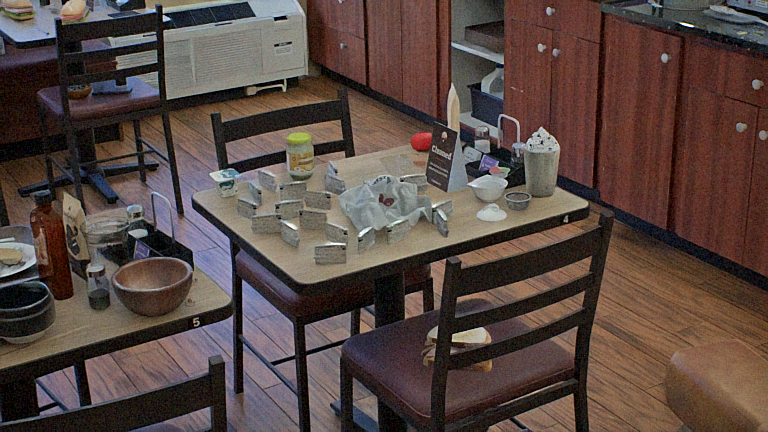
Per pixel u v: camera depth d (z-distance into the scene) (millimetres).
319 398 3267
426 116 5557
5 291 2115
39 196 2174
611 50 4094
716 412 2631
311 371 3408
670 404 2833
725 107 3684
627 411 3167
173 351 3540
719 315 3675
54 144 5297
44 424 1703
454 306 2167
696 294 3816
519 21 4604
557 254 2250
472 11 5177
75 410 1715
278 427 3133
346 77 6185
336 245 2346
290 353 3511
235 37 5863
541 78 4561
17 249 2432
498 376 2427
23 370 2014
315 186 2774
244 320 3719
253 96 6074
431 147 2763
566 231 4325
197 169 5051
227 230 2560
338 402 3181
